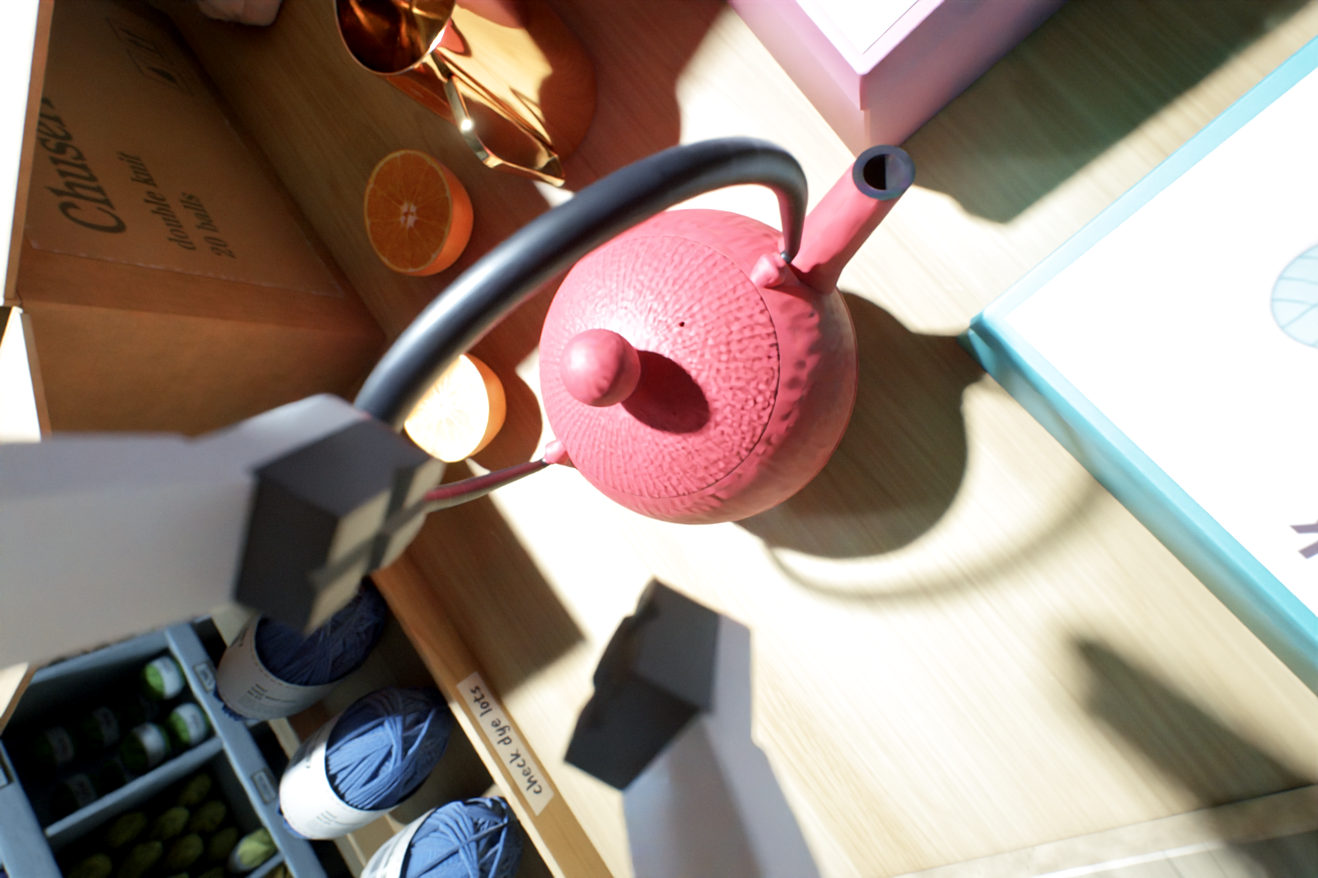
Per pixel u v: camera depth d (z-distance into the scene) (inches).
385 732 11.90
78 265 8.76
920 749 9.54
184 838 45.21
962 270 8.40
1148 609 7.96
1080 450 7.29
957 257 8.41
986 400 8.48
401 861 11.83
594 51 10.44
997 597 8.75
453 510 13.44
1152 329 4.98
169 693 47.43
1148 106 7.30
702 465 5.97
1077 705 8.48
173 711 46.86
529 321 11.82
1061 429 7.24
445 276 12.63
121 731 47.89
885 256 8.82
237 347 10.88
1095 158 7.59
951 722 9.27
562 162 11.02
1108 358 5.13
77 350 8.86
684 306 5.57
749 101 9.39
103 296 8.74
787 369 5.76
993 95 7.97
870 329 9.04
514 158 10.47
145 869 42.63
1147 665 8.05
